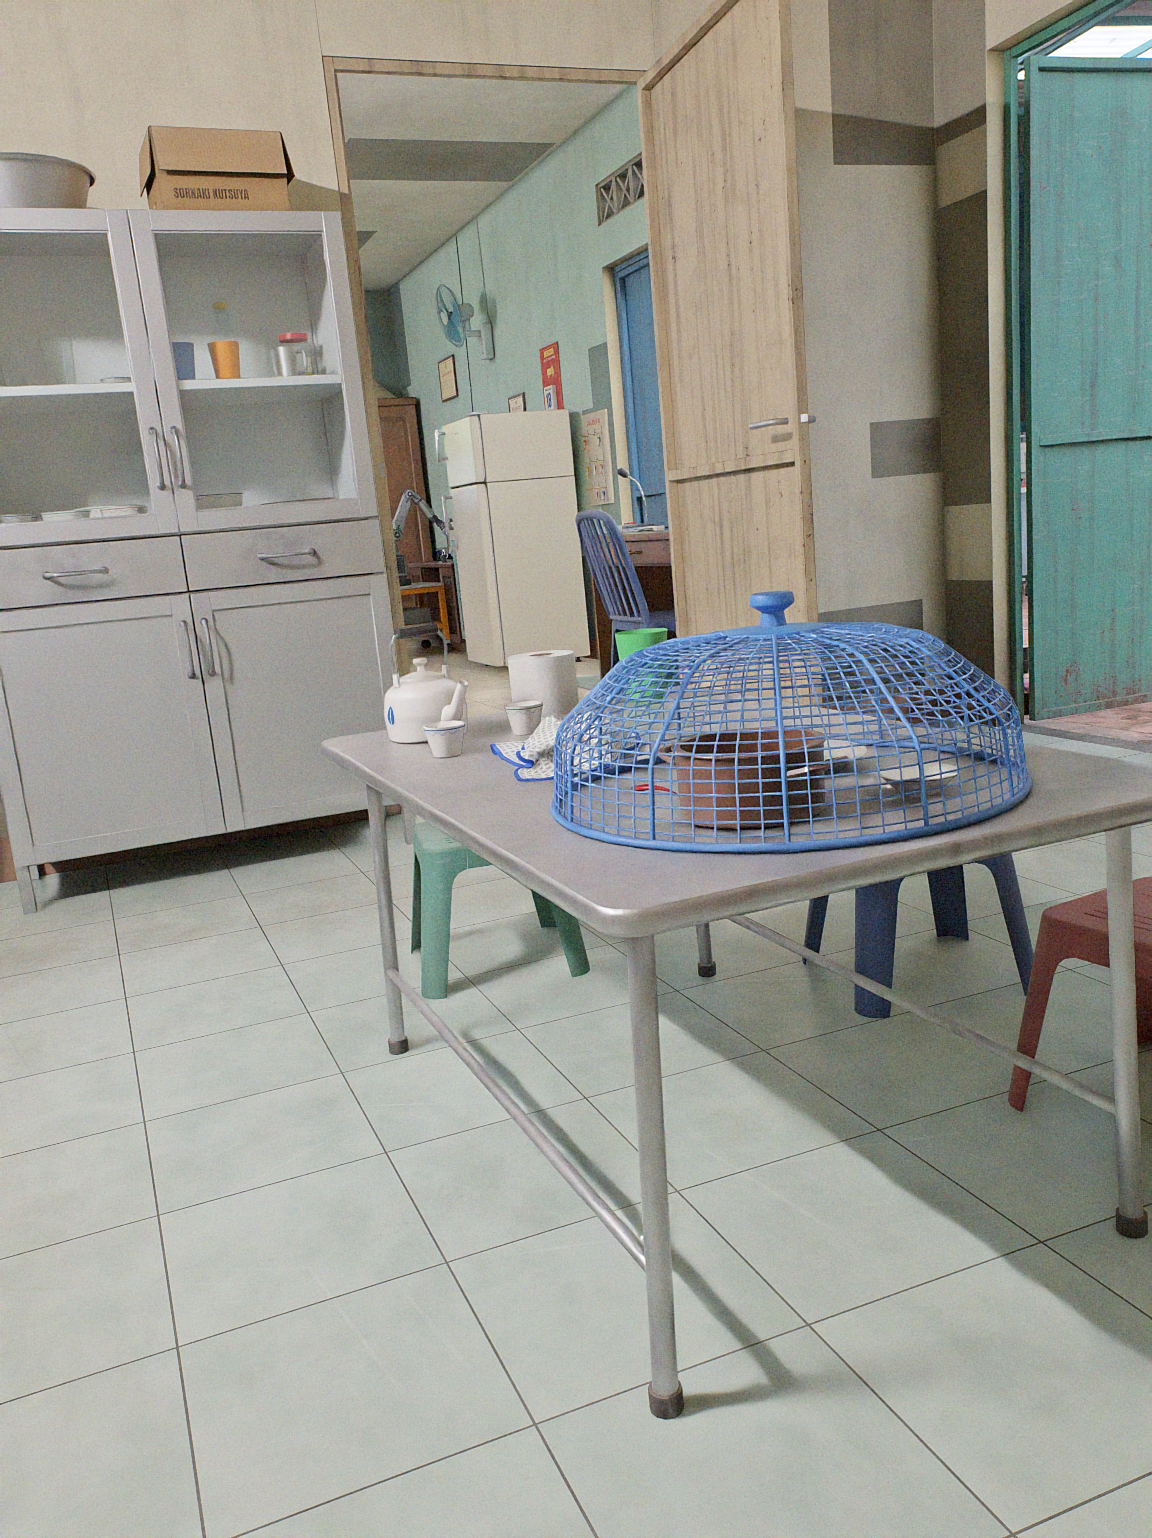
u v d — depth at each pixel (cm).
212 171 307.7
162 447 305.2
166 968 261.3
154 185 310.5
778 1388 121.5
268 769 327.6
